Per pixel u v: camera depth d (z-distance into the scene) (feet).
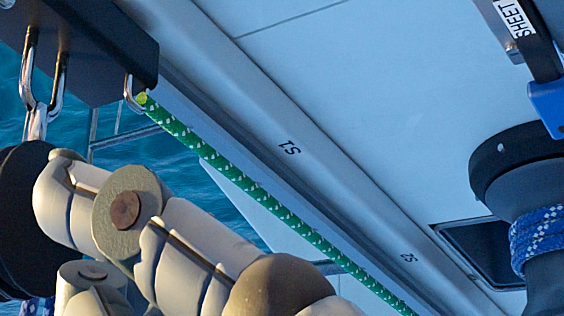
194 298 0.451
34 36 1.559
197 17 1.812
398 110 2.072
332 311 0.402
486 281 2.943
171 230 0.477
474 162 2.169
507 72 1.857
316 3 1.763
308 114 2.162
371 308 10.031
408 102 2.032
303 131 2.108
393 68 1.919
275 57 1.962
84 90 1.738
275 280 0.422
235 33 1.907
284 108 2.050
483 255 2.947
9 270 1.325
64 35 1.571
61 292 0.550
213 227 0.472
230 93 1.922
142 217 0.494
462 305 2.898
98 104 1.780
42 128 1.509
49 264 1.396
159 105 1.695
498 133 2.081
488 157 2.101
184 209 0.487
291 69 1.995
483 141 2.132
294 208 2.217
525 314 1.976
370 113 2.106
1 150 1.437
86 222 0.522
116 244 0.495
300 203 2.183
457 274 2.835
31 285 1.354
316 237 2.125
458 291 2.816
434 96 1.990
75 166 0.553
